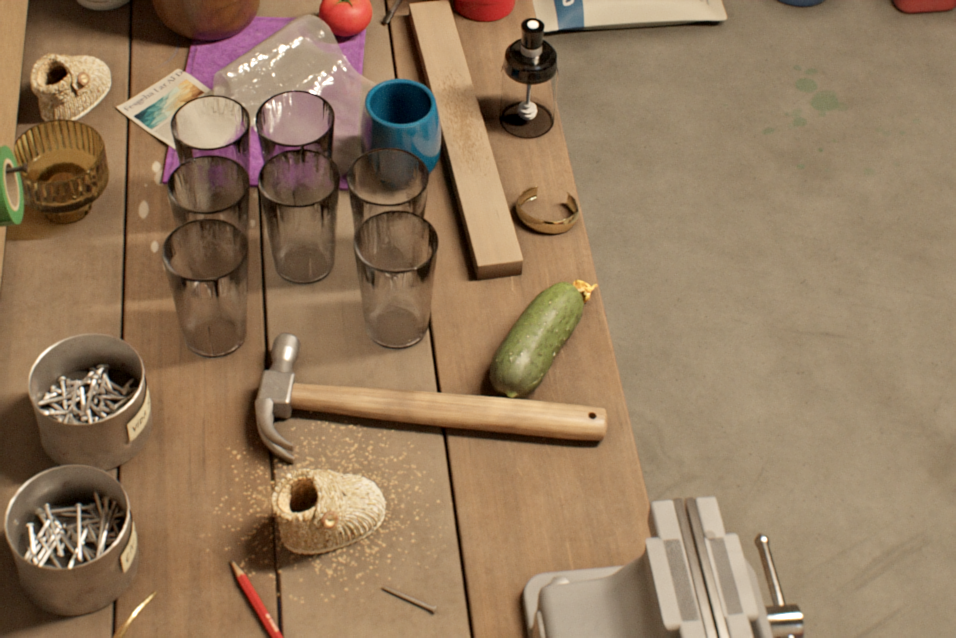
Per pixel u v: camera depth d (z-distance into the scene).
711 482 2.532
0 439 1.530
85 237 1.704
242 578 1.421
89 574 1.371
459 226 1.716
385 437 1.533
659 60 3.201
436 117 1.707
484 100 1.849
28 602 1.413
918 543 2.459
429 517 1.473
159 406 1.556
